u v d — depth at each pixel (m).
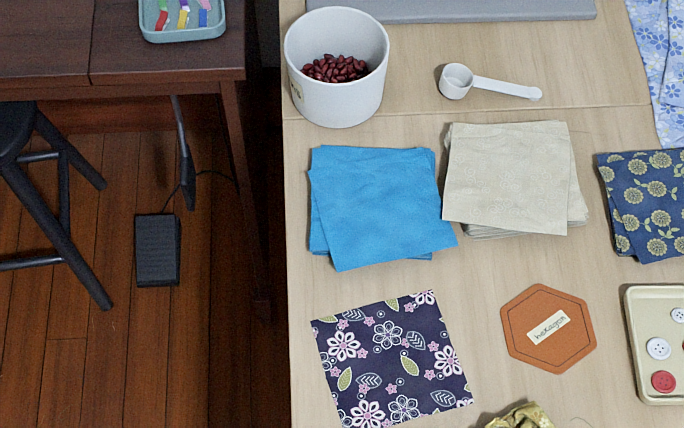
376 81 0.903
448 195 0.884
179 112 1.311
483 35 1.016
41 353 1.766
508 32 1.019
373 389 0.812
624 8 1.040
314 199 0.887
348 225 0.872
